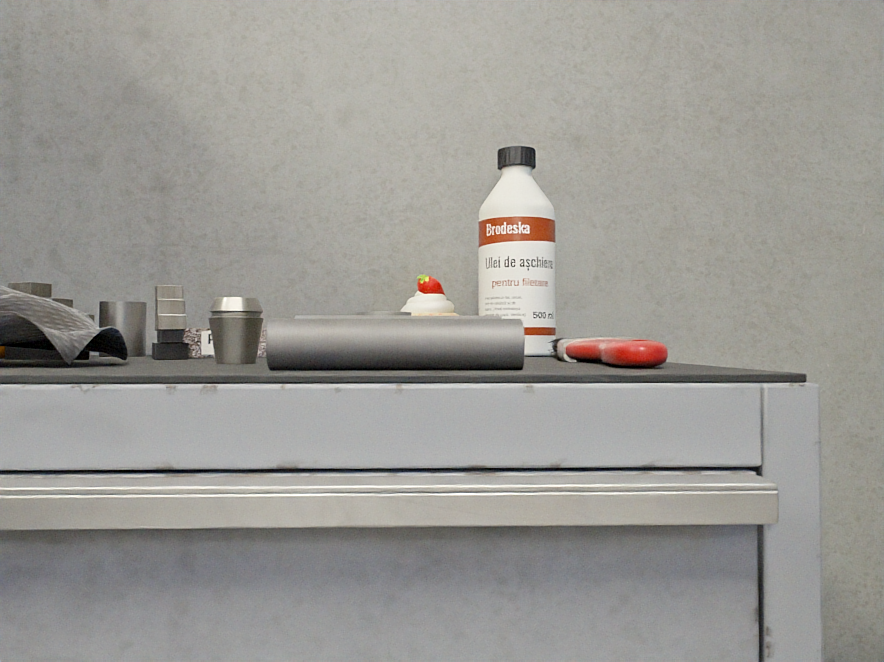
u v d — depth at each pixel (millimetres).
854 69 859
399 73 845
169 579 314
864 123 858
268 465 316
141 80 837
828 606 844
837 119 857
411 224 841
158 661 313
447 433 318
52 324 426
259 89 840
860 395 851
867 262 855
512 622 317
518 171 701
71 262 830
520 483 299
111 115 835
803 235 853
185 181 835
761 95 856
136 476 315
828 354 851
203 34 840
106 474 316
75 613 312
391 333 357
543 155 847
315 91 842
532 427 319
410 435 318
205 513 293
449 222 842
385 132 843
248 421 316
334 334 356
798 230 853
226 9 841
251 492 294
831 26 860
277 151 839
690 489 299
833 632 844
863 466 849
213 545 314
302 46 842
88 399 314
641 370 362
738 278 850
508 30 849
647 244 848
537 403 320
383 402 318
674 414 321
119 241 832
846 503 847
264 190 838
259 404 316
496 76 848
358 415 317
